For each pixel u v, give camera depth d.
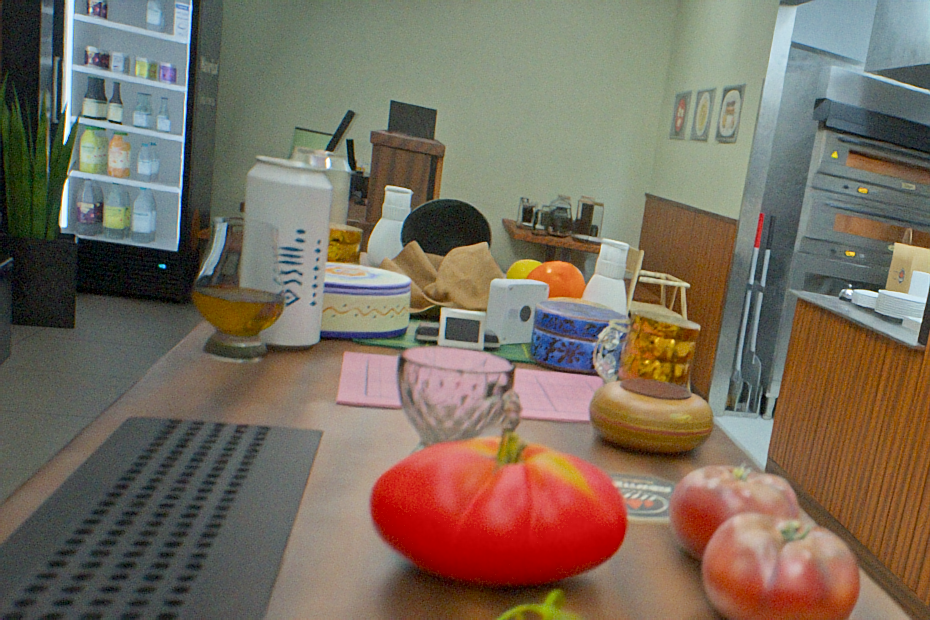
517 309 1.049
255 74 6.051
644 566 0.542
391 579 0.464
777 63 4.998
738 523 0.488
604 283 1.233
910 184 5.475
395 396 0.764
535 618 0.455
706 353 5.445
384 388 0.780
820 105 5.191
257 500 0.500
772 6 5.012
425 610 0.441
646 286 6.953
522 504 0.452
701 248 5.746
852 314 3.739
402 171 3.419
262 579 0.431
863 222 6.336
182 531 0.443
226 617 0.388
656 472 0.717
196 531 0.446
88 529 0.427
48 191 4.438
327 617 0.417
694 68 6.352
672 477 0.713
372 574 0.465
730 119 5.486
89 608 0.366
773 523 0.510
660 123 7.100
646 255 7.050
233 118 6.067
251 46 6.003
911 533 3.157
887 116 5.210
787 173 5.552
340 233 1.034
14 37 4.401
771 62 4.984
